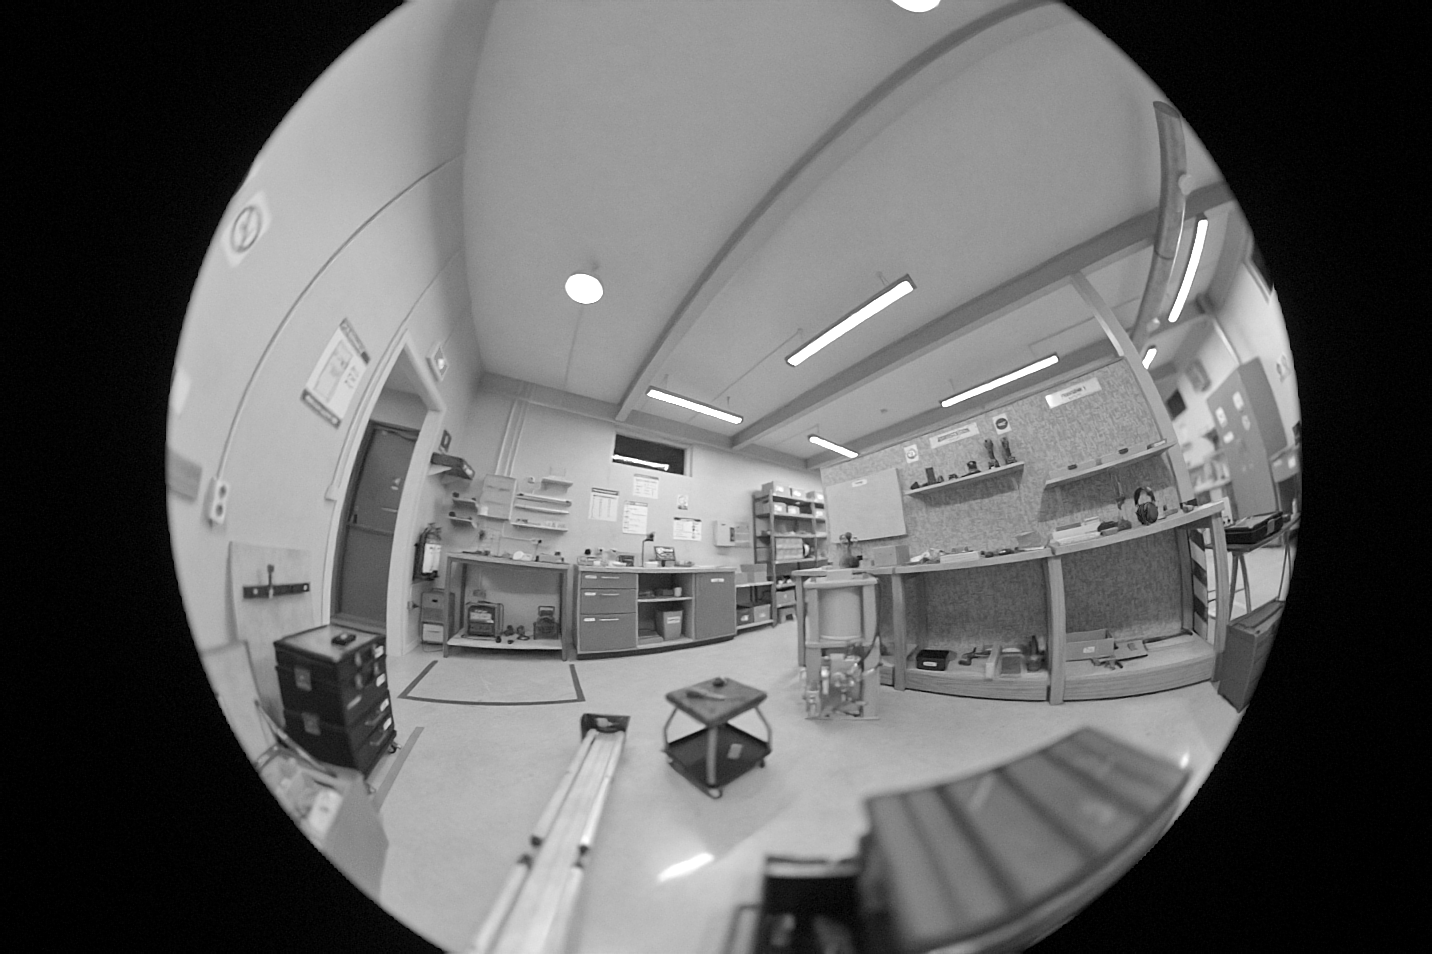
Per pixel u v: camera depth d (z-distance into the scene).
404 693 0.729
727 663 2.238
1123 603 0.714
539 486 2.715
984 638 1.413
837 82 0.618
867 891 0.125
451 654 1.424
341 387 0.575
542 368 2.689
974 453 1.773
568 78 0.512
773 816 0.572
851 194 1.211
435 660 1.232
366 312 0.602
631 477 3.429
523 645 1.793
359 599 1.278
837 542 2.631
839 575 1.579
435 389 1.525
